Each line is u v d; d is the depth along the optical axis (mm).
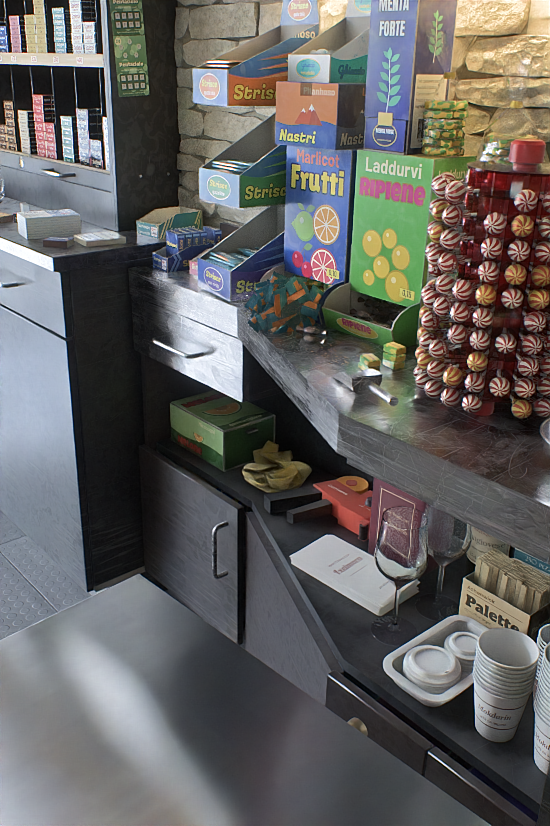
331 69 1246
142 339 1731
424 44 1162
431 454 914
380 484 1398
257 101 1358
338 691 1166
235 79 1324
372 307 1364
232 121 1711
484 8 1209
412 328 1256
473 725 1086
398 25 1161
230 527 1645
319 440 1746
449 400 994
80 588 2097
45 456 1920
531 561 1257
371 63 1213
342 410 1023
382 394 1019
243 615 1788
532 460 904
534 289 921
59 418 1803
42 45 2004
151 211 1843
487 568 1234
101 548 1910
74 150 2024
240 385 1498
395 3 1156
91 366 1735
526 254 894
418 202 1204
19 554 2234
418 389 1096
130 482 1905
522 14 1165
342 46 1246
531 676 1011
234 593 1696
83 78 1948
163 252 1716
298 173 1384
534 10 1161
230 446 1731
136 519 1953
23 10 2150
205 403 1839
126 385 1811
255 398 1523
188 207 1906
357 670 1183
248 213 1746
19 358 1895
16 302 1829
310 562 1400
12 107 2215
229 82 1321
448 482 905
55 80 2025
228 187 1412
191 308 1556
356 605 1322
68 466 1830
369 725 1129
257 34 1594
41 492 1997
